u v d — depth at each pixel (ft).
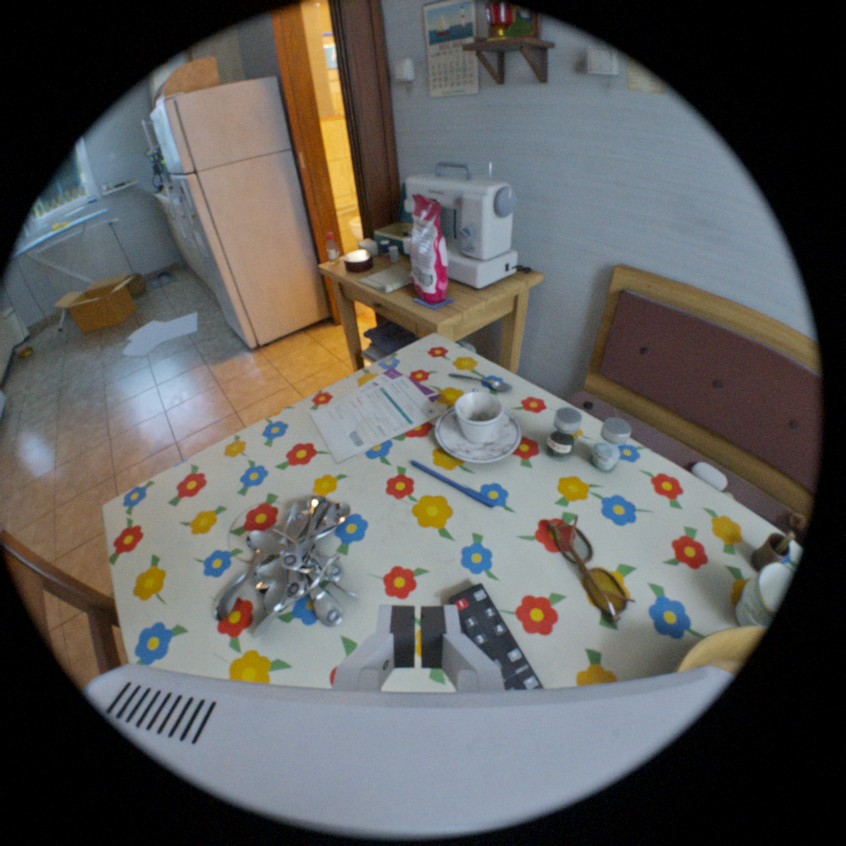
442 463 1.905
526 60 2.421
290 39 4.903
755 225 1.993
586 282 3.299
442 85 3.357
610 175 2.651
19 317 10.197
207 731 0.265
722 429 2.690
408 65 3.466
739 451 2.699
